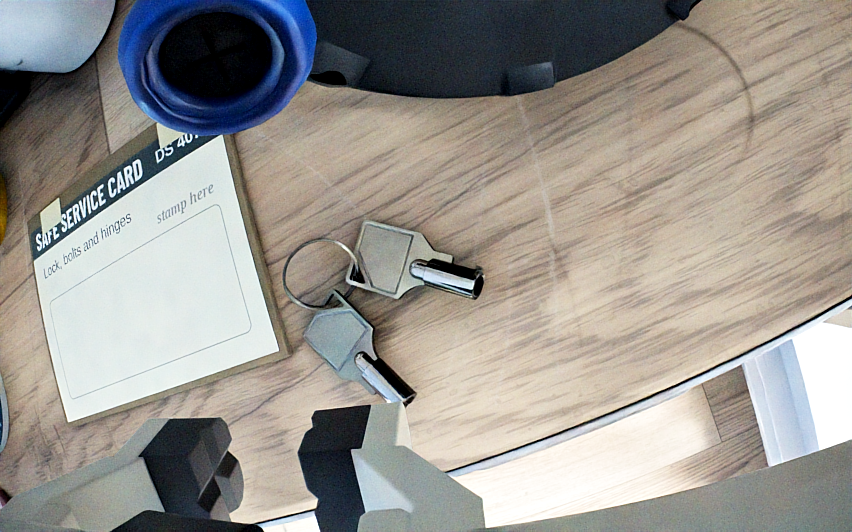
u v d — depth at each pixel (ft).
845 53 0.496
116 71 0.832
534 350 0.607
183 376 0.741
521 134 0.618
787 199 0.523
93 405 0.808
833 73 0.502
